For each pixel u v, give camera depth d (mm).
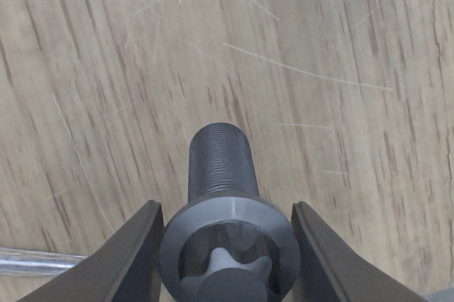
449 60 182
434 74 183
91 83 181
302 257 132
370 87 184
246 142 181
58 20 175
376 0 176
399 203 196
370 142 189
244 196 130
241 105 185
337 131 188
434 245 201
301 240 133
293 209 149
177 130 186
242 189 149
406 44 180
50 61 179
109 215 194
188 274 124
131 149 188
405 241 201
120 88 182
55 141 186
